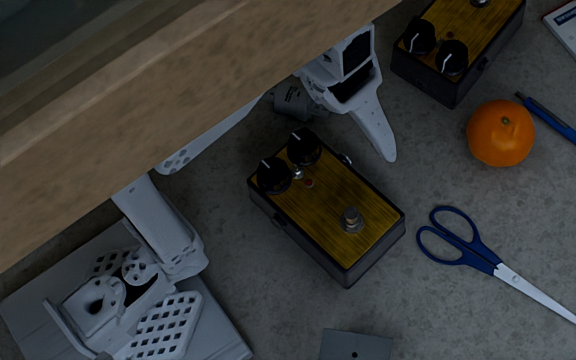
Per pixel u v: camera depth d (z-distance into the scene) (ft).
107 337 1.918
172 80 0.643
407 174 2.275
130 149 0.684
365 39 1.616
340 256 2.058
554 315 2.078
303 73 1.749
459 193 2.238
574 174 2.228
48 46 0.739
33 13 0.756
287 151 2.172
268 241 2.235
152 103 0.651
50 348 2.108
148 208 1.549
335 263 2.053
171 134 0.708
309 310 2.148
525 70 2.371
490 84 2.363
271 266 2.206
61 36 0.742
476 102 2.344
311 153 2.113
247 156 2.342
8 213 0.640
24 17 0.755
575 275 2.114
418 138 2.315
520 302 2.101
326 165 2.161
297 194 2.136
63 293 2.167
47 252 2.282
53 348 2.108
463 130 2.312
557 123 2.260
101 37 0.621
